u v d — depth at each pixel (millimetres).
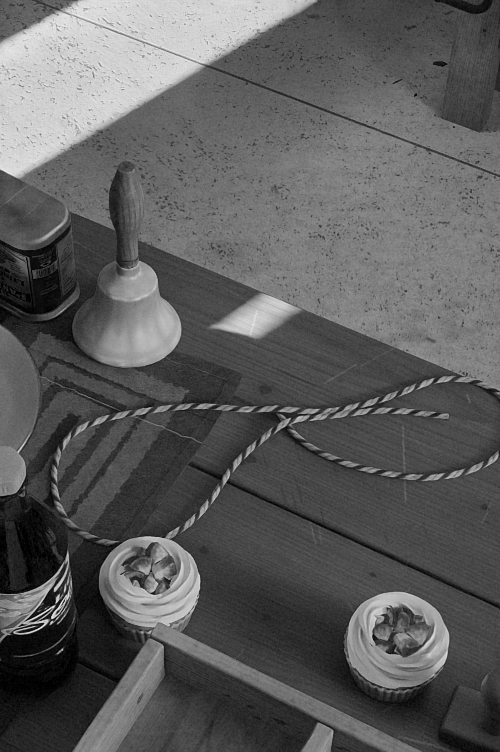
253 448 1169
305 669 1062
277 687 997
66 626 978
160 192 2352
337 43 2569
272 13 2612
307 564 1112
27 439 1144
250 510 1139
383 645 1025
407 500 1148
